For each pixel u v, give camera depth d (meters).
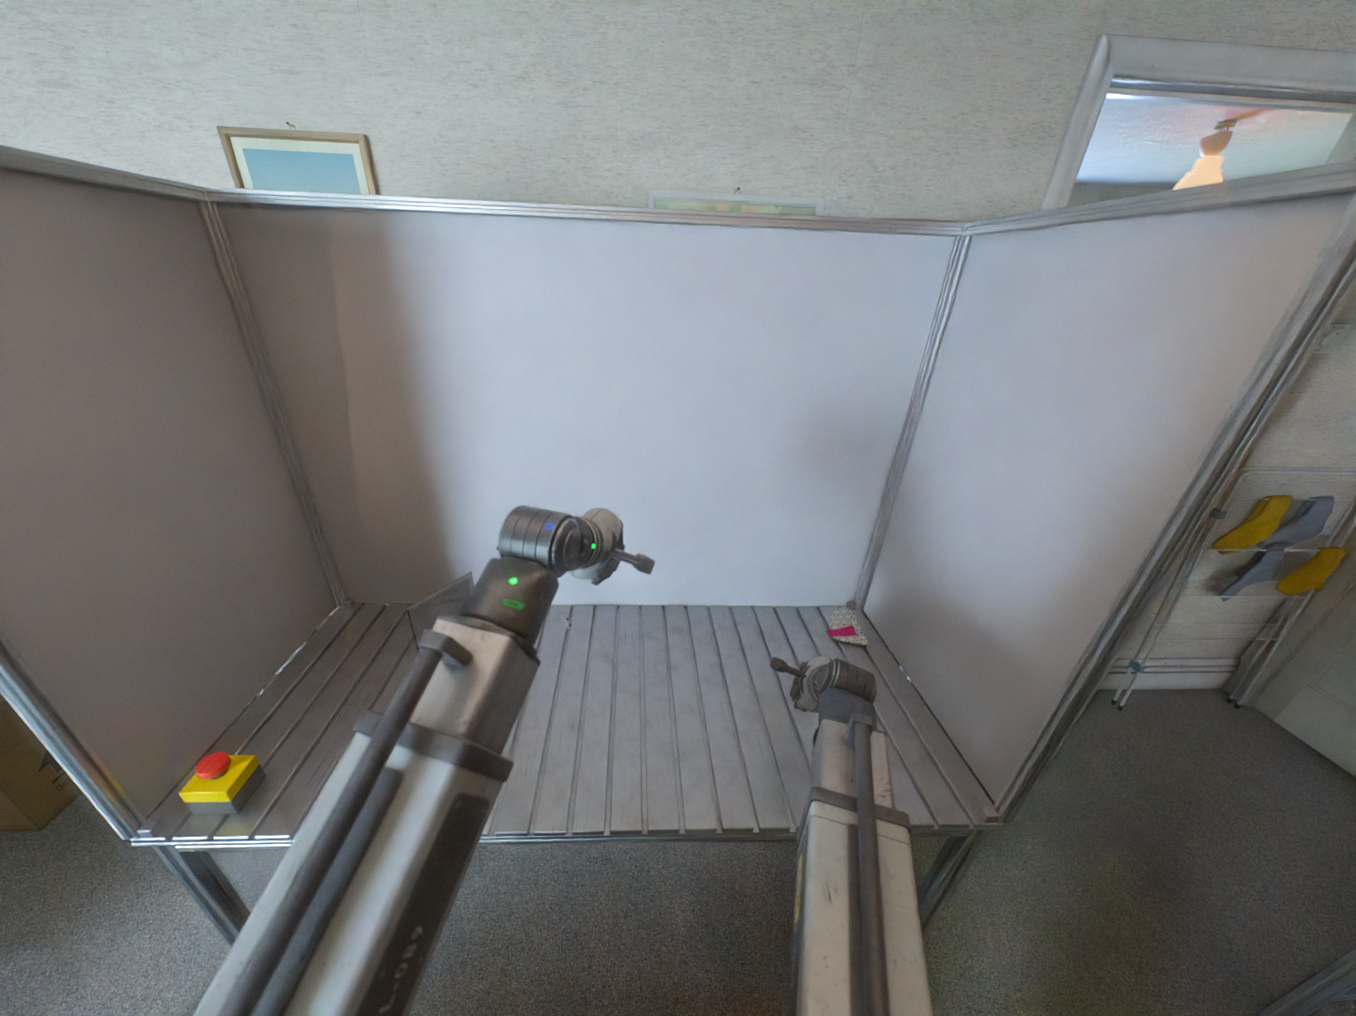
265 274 0.899
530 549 0.432
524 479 1.110
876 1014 0.302
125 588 0.720
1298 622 1.992
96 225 0.675
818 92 1.186
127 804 0.707
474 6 1.086
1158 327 0.578
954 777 0.867
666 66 1.149
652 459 1.099
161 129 1.159
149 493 0.754
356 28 1.093
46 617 0.623
